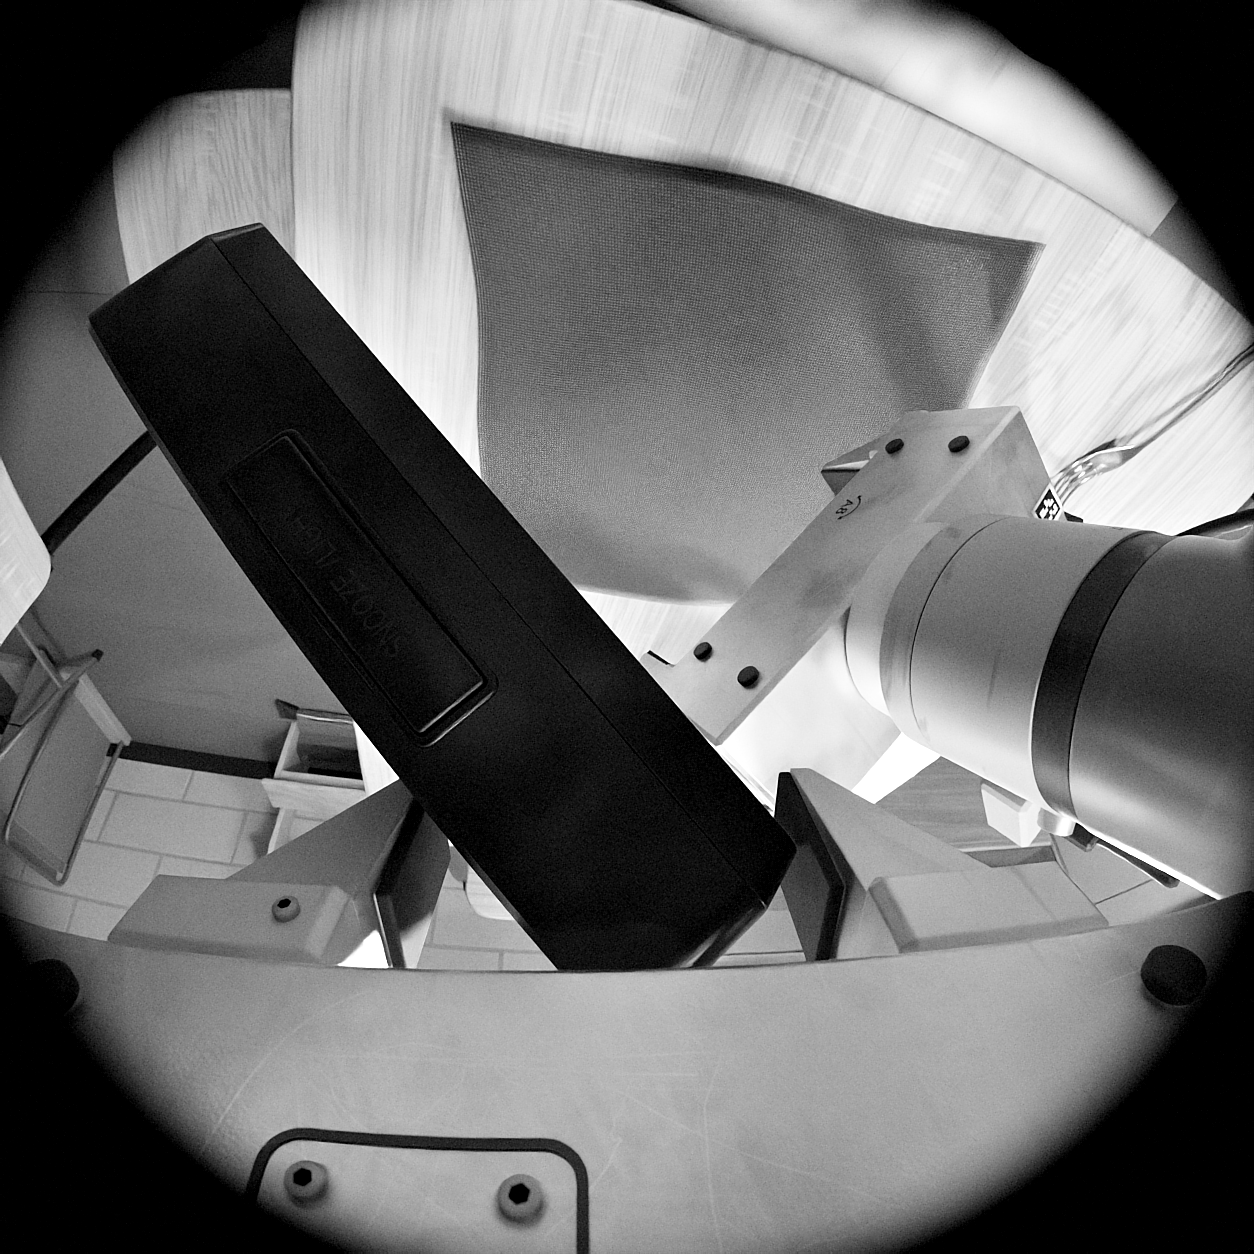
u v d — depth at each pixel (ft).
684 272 0.982
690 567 1.525
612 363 1.108
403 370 1.111
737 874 0.265
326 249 0.933
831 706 0.532
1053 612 0.344
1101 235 0.908
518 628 0.277
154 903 0.195
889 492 0.586
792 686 0.512
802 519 1.409
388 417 0.297
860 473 0.649
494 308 1.021
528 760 0.265
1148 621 0.294
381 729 0.260
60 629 5.438
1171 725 0.270
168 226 1.641
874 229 0.924
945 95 1.082
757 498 1.359
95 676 6.078
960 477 0.532
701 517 1.401
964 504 0.539
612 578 1.552
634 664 0.288
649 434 1.228
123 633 5.508
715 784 0.278
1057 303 1.012
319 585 0.264
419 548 0.280
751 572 1.542
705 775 0.278
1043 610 0.350
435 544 0.281
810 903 0.274
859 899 0.234
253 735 7.069
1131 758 0.290
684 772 0.275
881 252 0.952
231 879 0.228
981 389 1.157
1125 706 0.293
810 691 0.520
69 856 5.993
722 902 0.261
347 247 0.933
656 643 1.784
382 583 0.267
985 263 0.958
